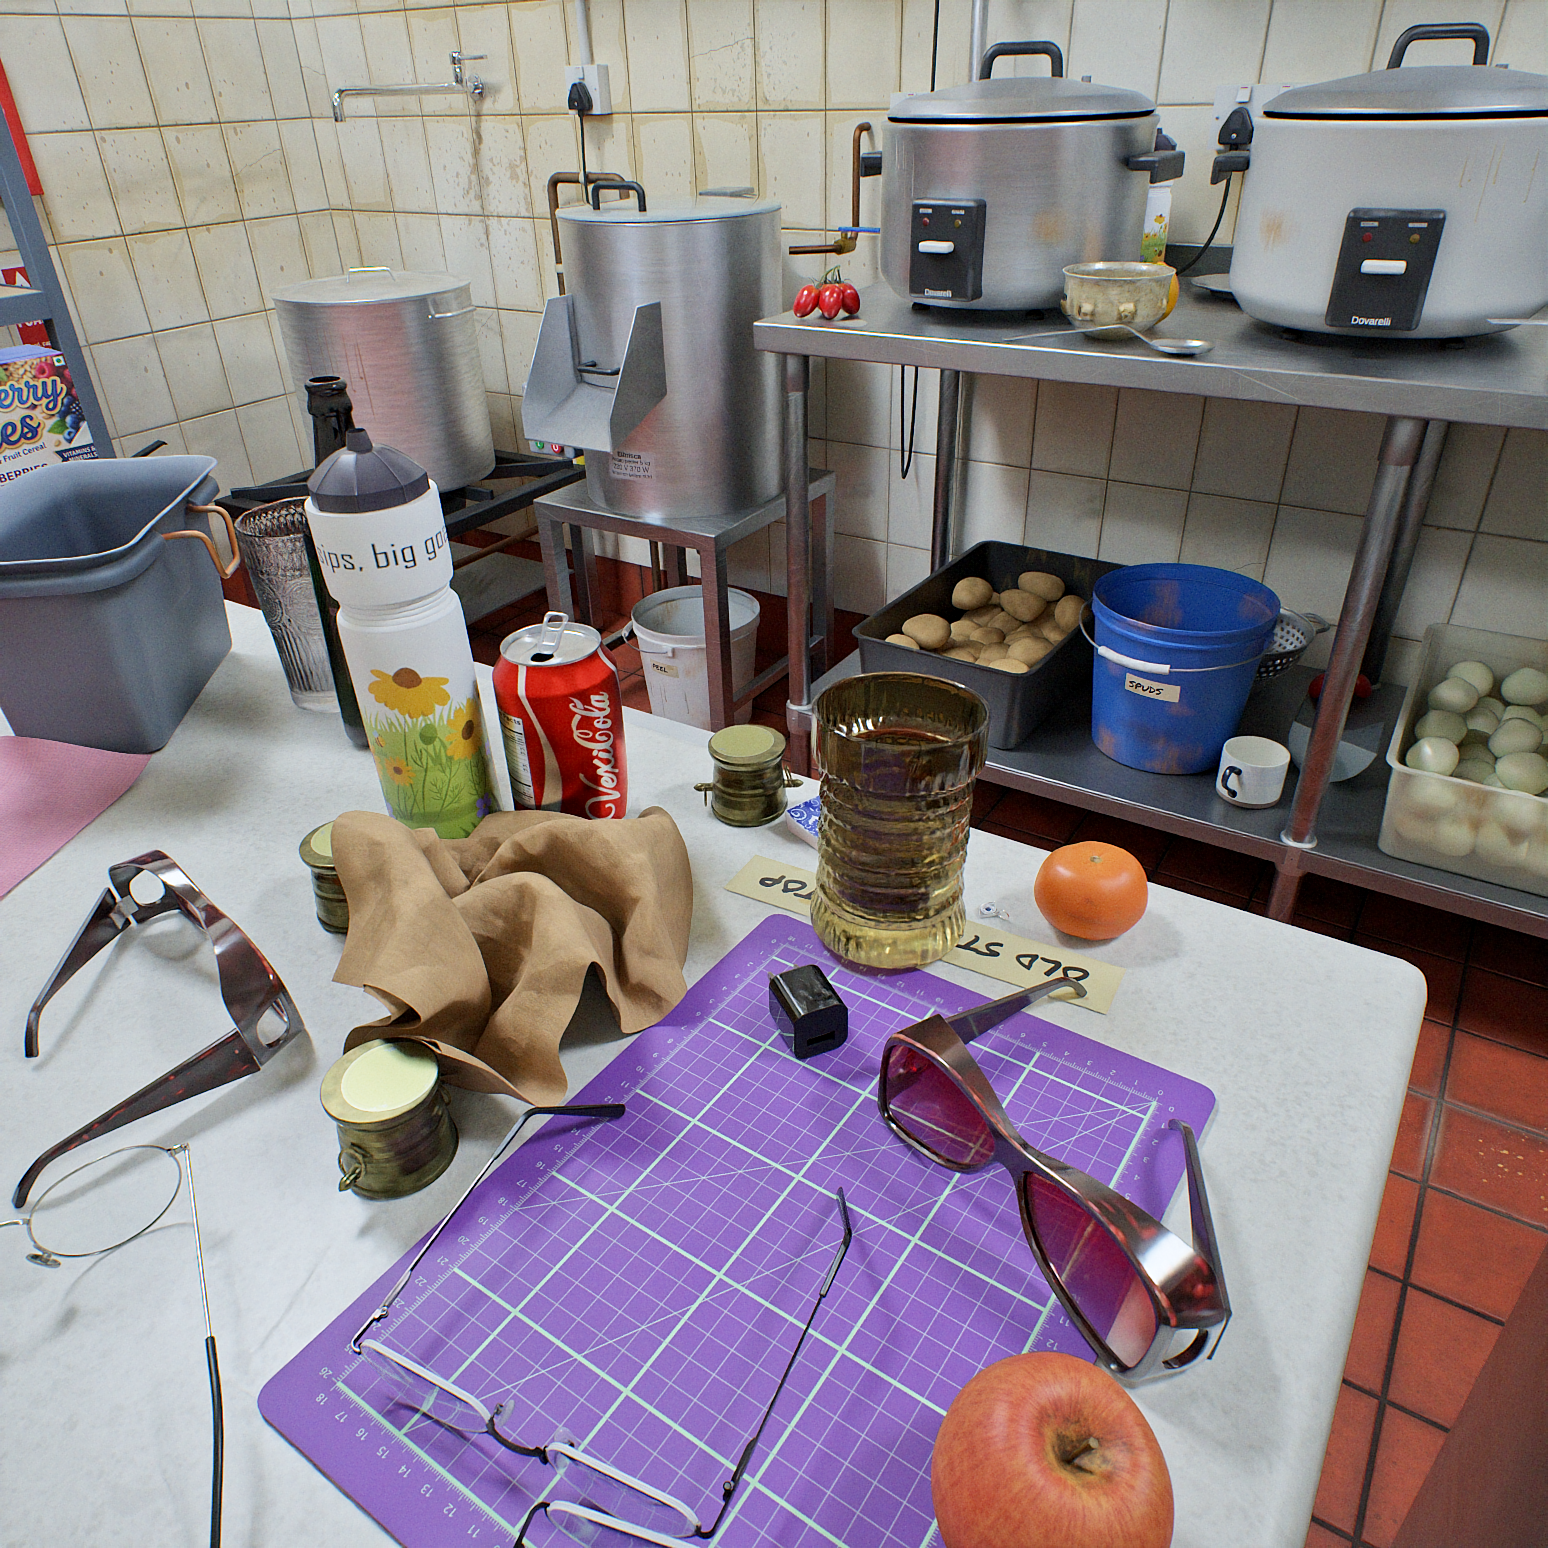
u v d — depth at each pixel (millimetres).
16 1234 427
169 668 747
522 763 605
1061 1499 285
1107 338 1481
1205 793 1739
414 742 592
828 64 2090
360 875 492
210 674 814
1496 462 1814
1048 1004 516
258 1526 338
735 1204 426
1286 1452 348
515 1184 437
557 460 2687
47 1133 468
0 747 718
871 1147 447
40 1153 460
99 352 2552
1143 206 1594
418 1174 434
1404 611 1986
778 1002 488
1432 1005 1707
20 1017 528
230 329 2791
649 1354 377
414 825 621
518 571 2833
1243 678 1703
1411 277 1289
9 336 2394
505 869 531
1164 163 1506
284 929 578
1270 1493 338
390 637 561
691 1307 391
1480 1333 1269
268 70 2703
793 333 1648
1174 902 575
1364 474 1922
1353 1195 426
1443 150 1242
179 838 651
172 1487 348
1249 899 1936
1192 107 1816
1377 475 1357
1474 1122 1518
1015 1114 459
